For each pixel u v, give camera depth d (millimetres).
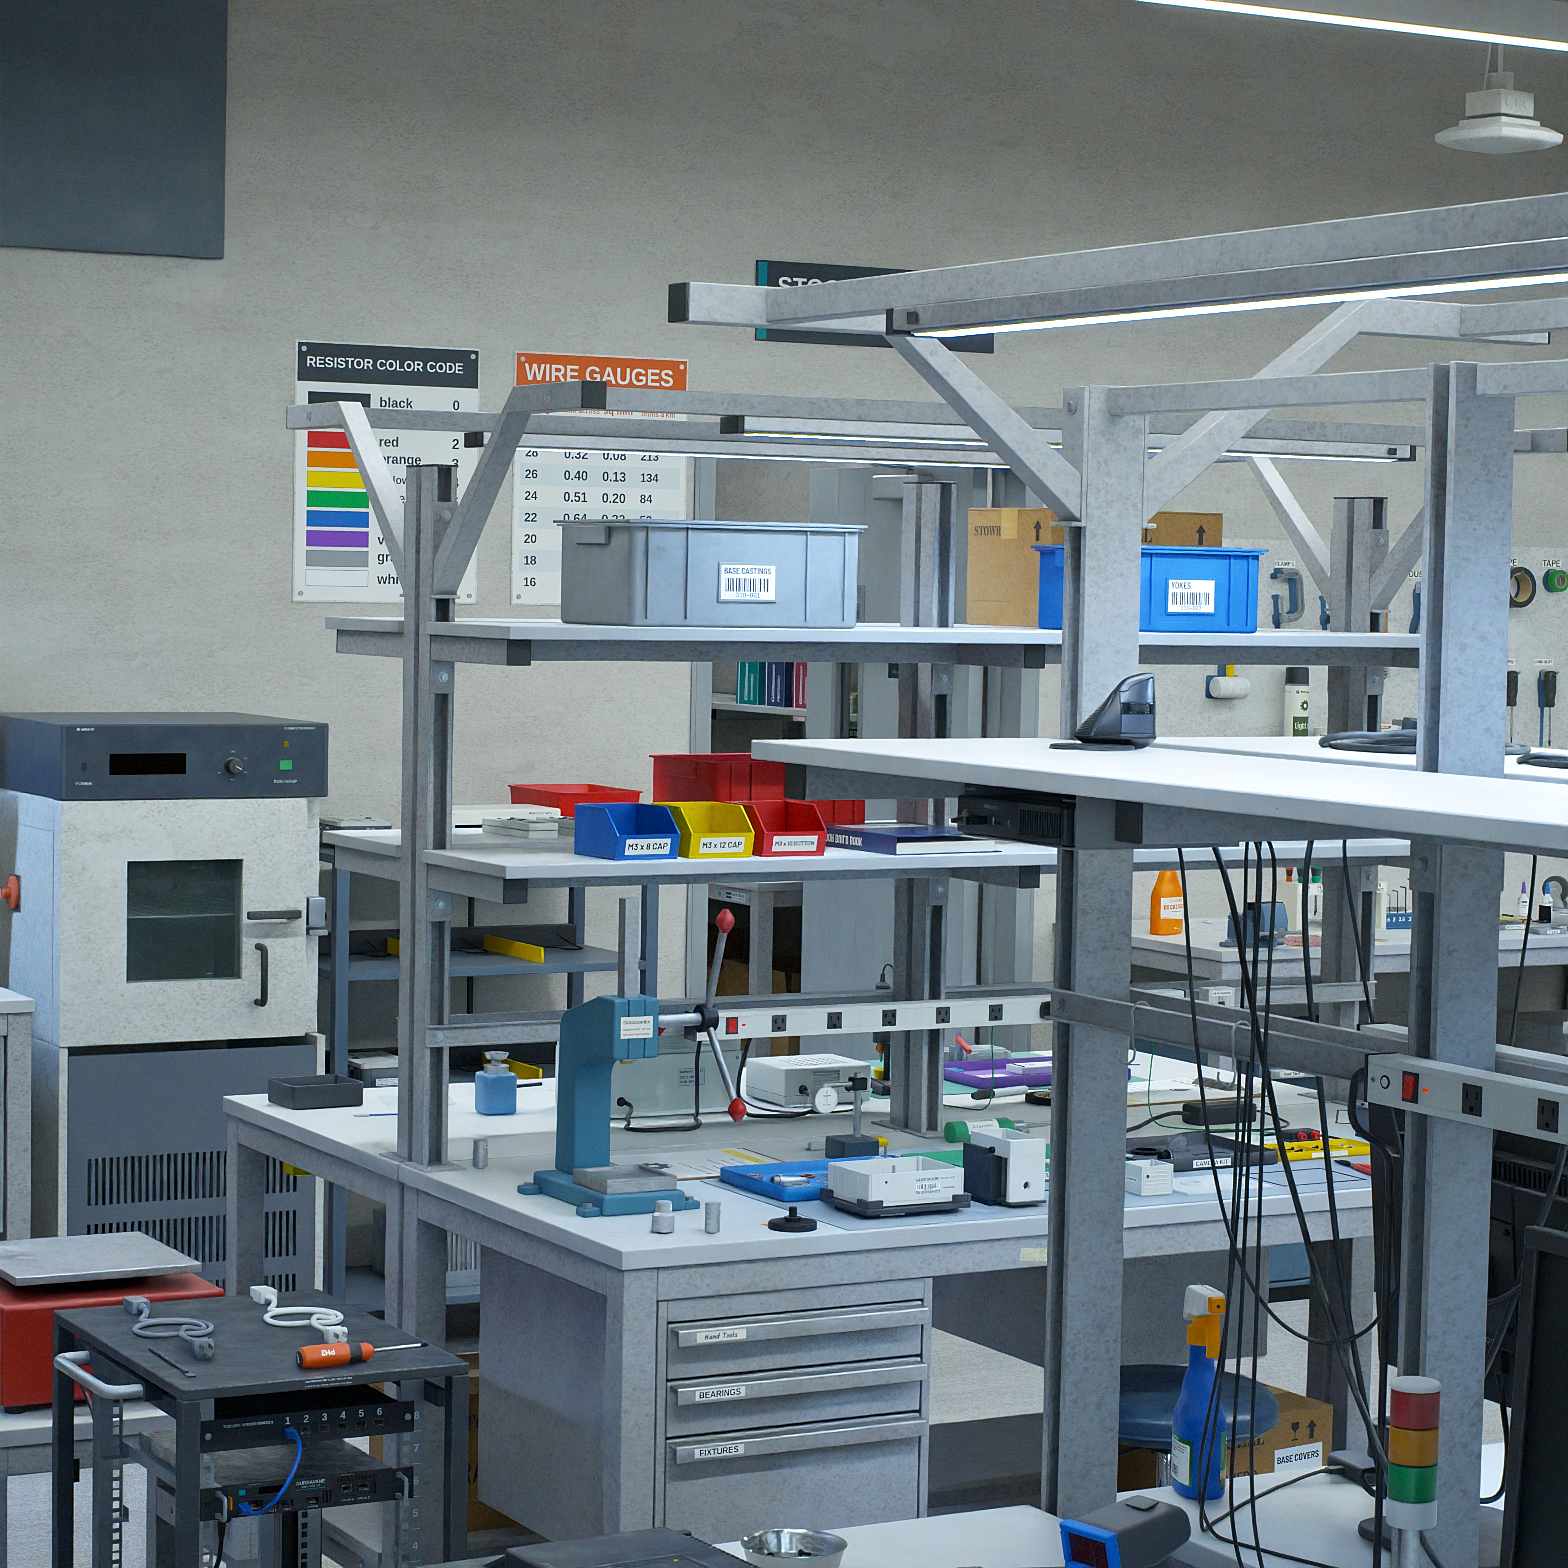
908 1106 5909
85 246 8133
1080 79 9420
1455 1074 3132
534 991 8817
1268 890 9869
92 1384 4752
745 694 11672
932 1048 5894
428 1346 4888
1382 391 3321
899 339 3605
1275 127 9729
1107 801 3212
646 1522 4851
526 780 8773
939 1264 5052
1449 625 3208
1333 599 6306
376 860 5579
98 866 7606
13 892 7818
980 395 3641
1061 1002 3750
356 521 8514
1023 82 9336
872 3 9106
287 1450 4906
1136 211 9528
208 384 8322
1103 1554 3135
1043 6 9351
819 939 10311
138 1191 8284
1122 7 9469
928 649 5718
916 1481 5063
